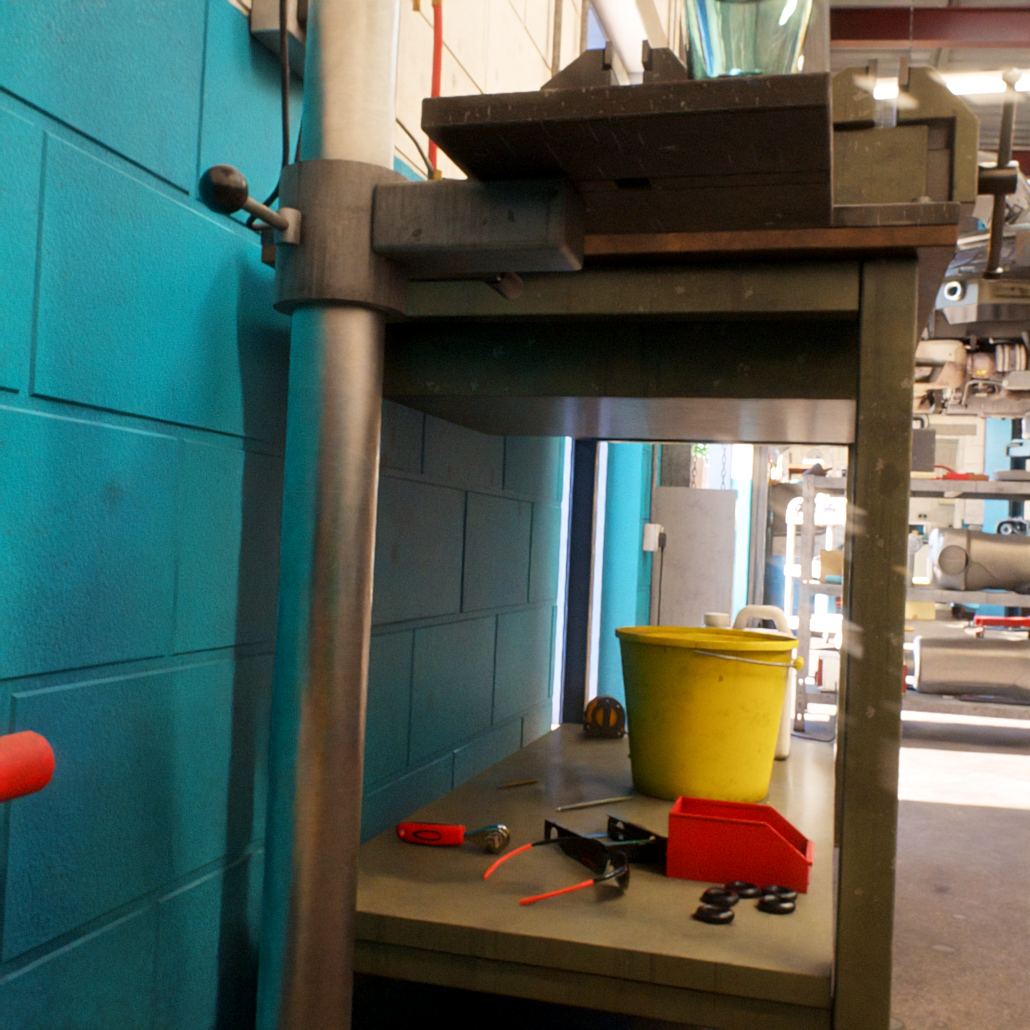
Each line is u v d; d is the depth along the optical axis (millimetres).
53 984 971
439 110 723
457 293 1177
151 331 1071
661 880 1336
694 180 799
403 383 1301
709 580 3957
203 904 1200
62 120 941
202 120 1143
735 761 1739
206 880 1204
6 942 912
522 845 1462
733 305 1101
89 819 1009
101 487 1008
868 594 1053
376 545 1614
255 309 1259
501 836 1414
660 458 4133
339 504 837
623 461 3774
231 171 733
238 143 1211
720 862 1334
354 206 827
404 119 1656
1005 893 2054
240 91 1211
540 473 2482
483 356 1276
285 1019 826
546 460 2528
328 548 834
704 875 1338
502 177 807
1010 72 1087
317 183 827
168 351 1099
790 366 1186
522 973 1134
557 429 1606
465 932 1148
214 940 1225
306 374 841
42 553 937
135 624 1066
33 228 916
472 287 1173
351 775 845
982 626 8723
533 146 746
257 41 1242
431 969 1160
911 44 8605
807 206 847
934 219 1020
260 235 1269
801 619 3845
